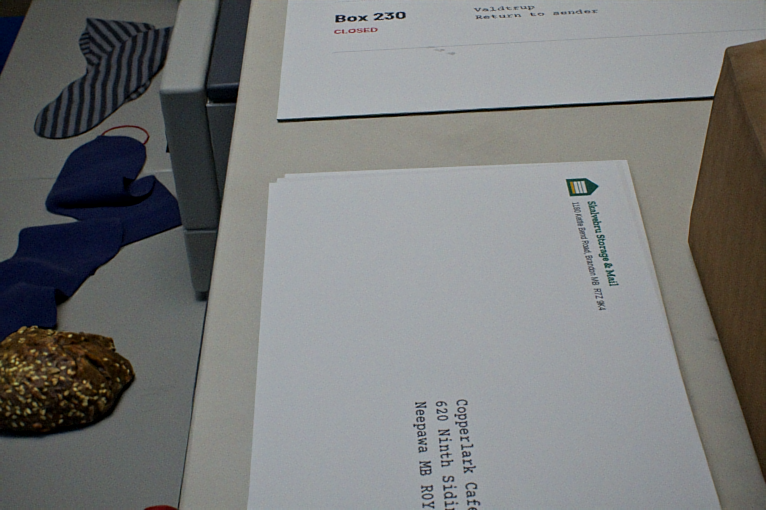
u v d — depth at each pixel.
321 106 0.463
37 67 1.486
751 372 0.321
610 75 0.469
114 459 0.999
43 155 1.341
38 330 1.077
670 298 0.373
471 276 0.376
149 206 1.254
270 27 0.514
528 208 0.401
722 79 0.349
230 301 0.383
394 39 0.498
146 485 0.977
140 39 1.507
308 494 0.315
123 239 1.216
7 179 1.312
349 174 0.424
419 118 0.455
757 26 0.491
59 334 1.058
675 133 0.439
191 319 1.124
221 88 1.019
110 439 1.016
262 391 0.344
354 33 0.503
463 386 0.341
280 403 0.340
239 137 0.452
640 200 0.411
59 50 1.514
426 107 0.458
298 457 0.324
